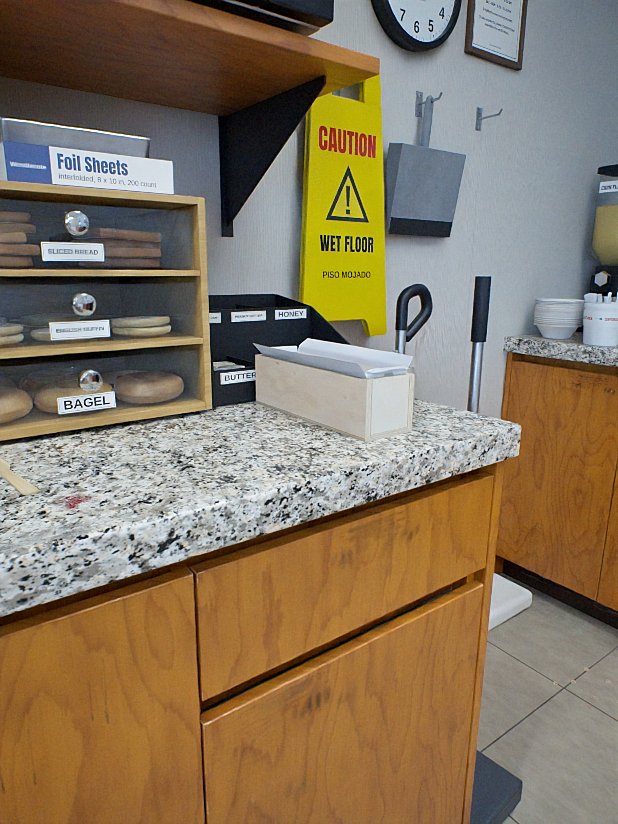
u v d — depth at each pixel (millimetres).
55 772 531
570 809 1236
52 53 845
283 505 601
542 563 1967
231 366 965
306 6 792
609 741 1415
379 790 852
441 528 812
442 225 1598
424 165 1478
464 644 911
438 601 862
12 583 452
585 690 1586
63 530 492
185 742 615
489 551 896
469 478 849
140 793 594
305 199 1310
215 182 1215
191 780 631
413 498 773
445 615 863
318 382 812
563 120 1889
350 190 1364
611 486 1735
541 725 1463
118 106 1072
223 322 1055
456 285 1739
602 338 1713
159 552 524
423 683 864
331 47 864
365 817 845
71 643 515
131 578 590
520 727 1456
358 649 757
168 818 623
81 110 1036
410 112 1494
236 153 1173
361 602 741
